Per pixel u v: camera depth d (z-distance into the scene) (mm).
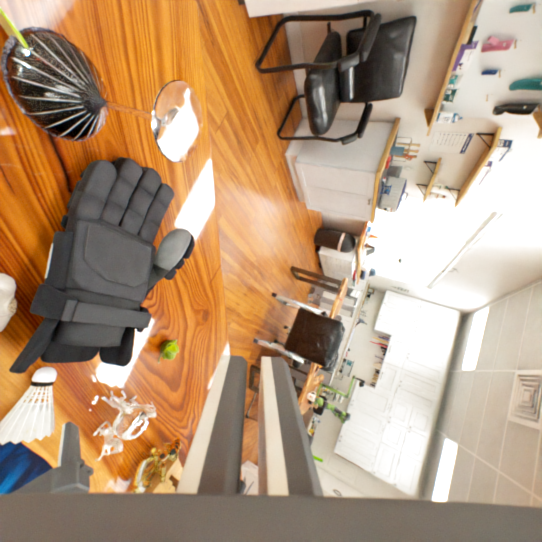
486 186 2539
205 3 1311
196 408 855
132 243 400
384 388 5590
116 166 373
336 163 2328
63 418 448
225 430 52
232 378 74
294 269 3651
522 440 2937
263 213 2507
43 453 436
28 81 262
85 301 342
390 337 5933
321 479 5242
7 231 313
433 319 5744
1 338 339
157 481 727
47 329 317
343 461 5699
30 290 350
